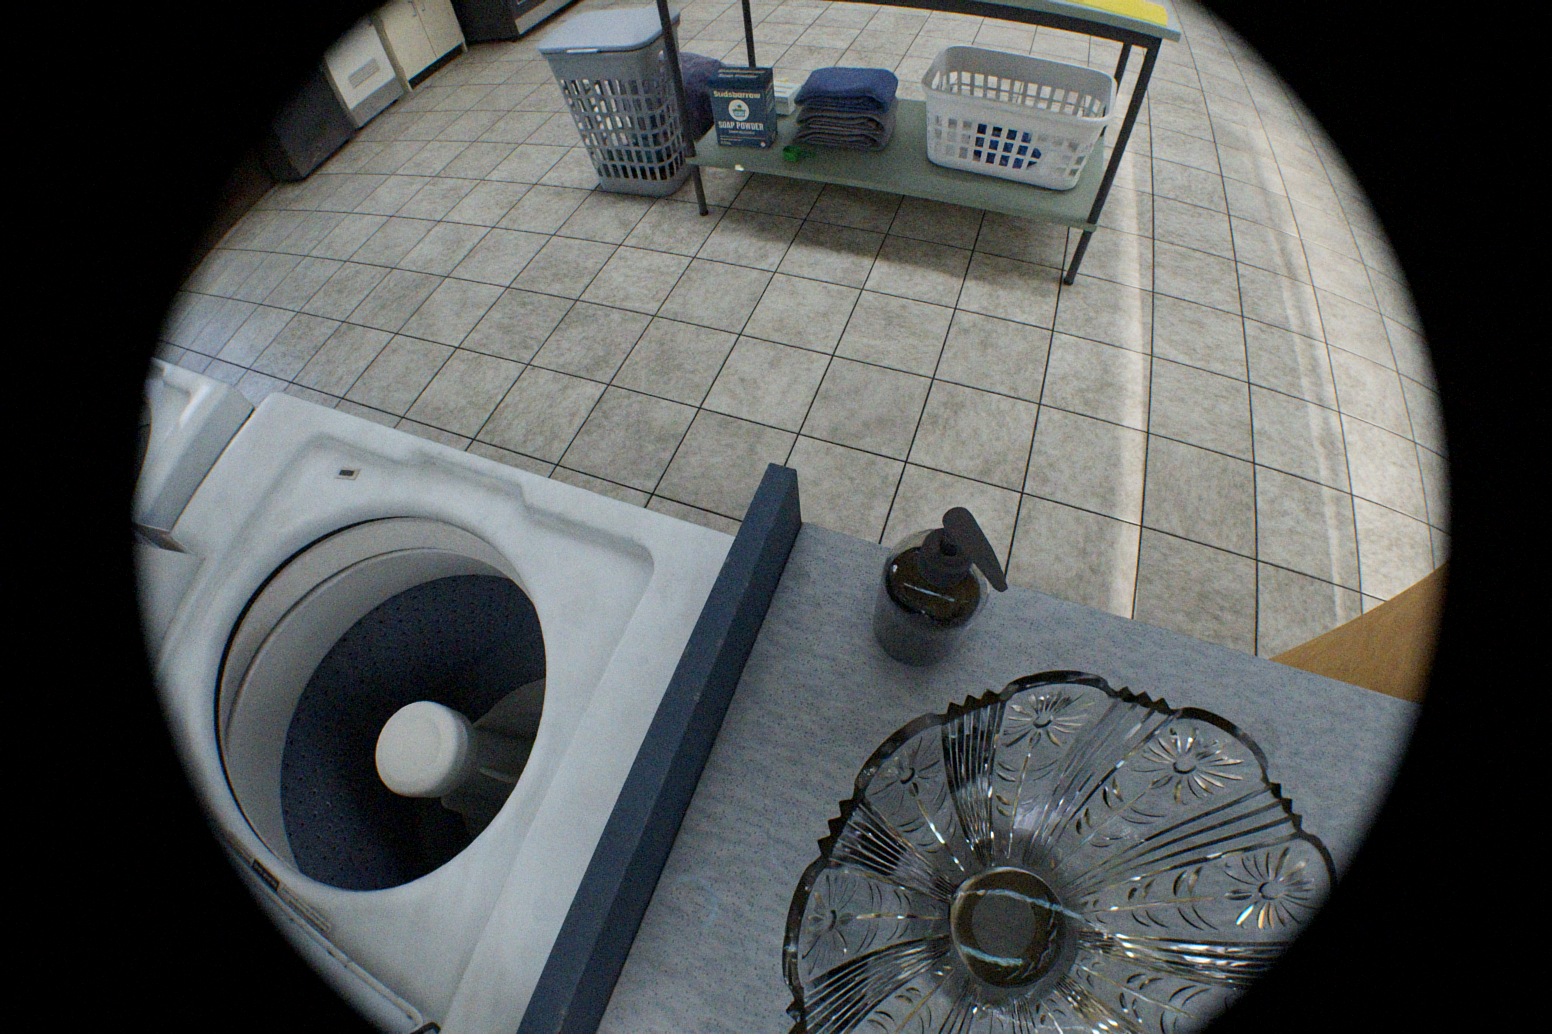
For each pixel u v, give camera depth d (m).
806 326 1.874
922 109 2.069
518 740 0.740
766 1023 0.333
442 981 0.352
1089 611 0.449
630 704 0.428
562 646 0.468
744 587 0.387
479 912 0.375
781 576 0.480
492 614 0.892
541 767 0.422
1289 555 1.391
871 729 0.418
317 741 0.693
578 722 0.439
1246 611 1.331
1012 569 1.429
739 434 1.682
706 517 1.555
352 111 2.848
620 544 0.509
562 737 0.434
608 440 1.701
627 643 0.450
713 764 0.413
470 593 0.819
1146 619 1.344
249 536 0.543
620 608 0.482
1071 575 1.411
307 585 0.584
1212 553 1.411
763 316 1.908
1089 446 1.588
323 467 0.579
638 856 0.323
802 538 0.496
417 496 0.548
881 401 1.707
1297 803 0.365
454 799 0.652
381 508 0.554
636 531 0.498
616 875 0.308
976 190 1.793
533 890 0.369
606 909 0.299
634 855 0.315
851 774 0.404
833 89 1.810
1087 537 1.457
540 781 0.418
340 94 2.731
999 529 1.484
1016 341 1.789
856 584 0.473
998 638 0.444
